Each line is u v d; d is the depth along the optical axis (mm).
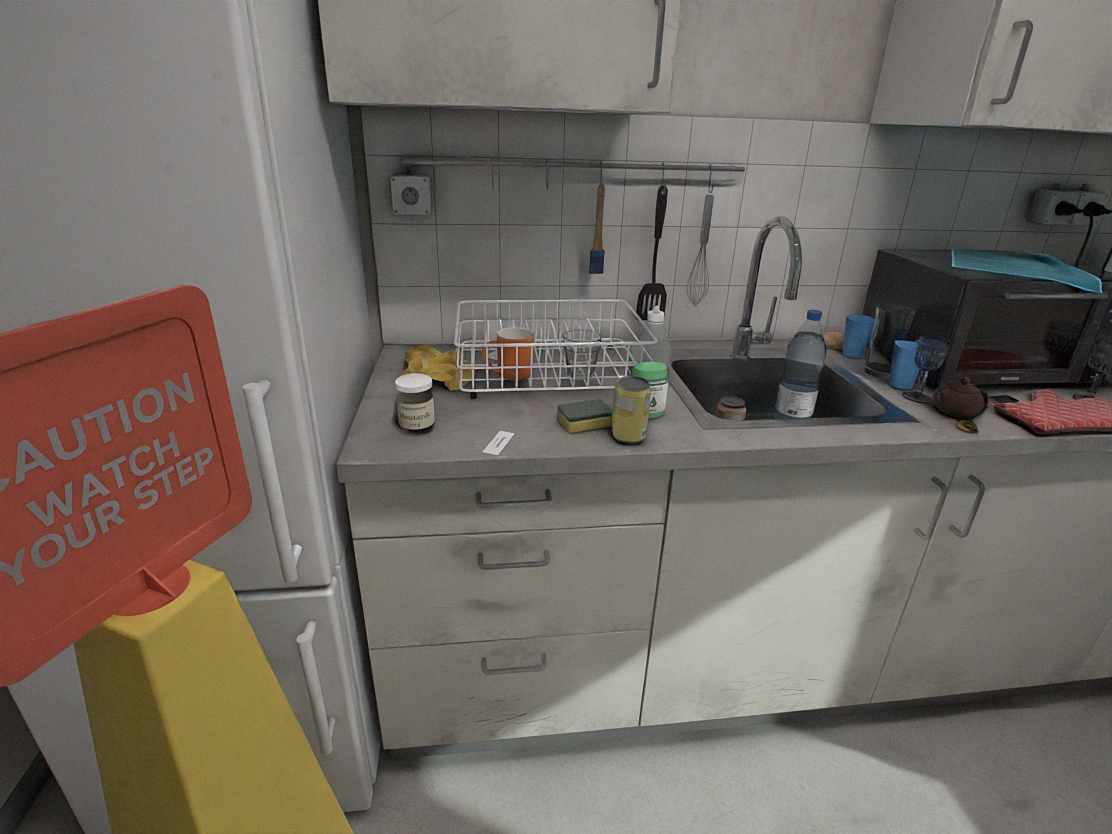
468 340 1521
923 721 1619
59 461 457
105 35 684
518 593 1226
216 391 580
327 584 1055
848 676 1468
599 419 1153
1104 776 1485
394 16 983
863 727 1599
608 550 1207
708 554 1244
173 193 762
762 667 1414
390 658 1260
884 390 1373
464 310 1536
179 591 545
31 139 718
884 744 1555
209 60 707
